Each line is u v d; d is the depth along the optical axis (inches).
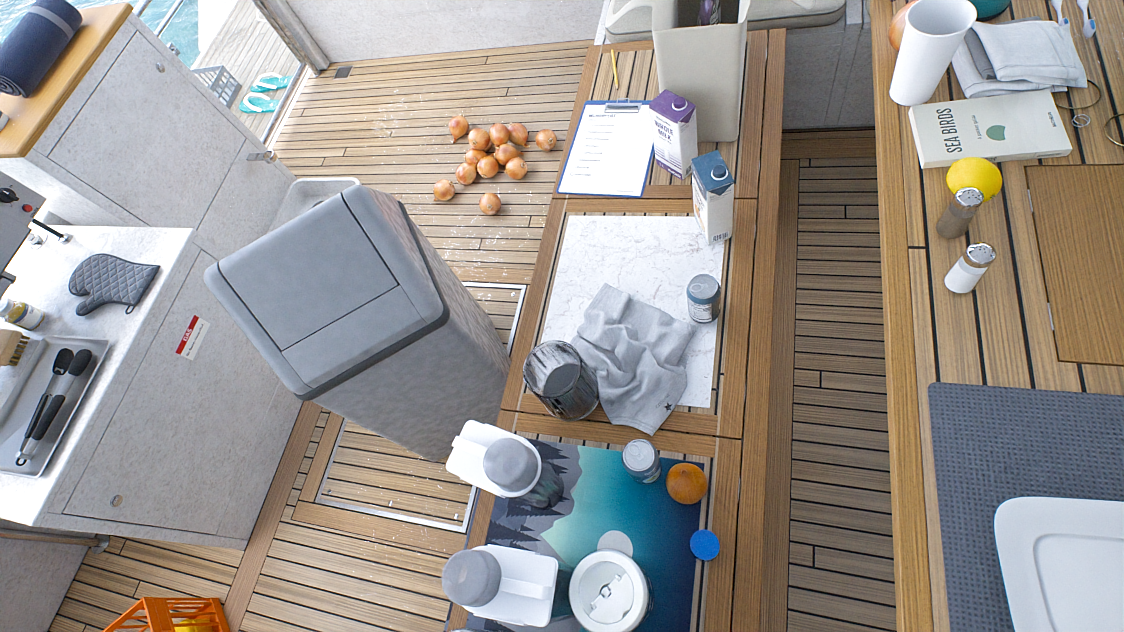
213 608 63.37
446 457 65.63
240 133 78.16
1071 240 30.38
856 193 67.37
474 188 83.53
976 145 33.62
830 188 68.55
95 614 68.10
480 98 92.12
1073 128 33.18
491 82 93.20
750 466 40.54
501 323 71.88
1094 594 23.48
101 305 54.83
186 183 71.15
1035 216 31.44
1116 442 25.83
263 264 40.33
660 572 38.95
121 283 54.85
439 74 97.61
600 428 44.55
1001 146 33.19
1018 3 38.11
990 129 33.85
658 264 49.72
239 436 65.00
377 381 47.23
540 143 80.90
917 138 35.06
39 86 58.86
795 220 67.83
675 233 50.70
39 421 48.89
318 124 99.99
